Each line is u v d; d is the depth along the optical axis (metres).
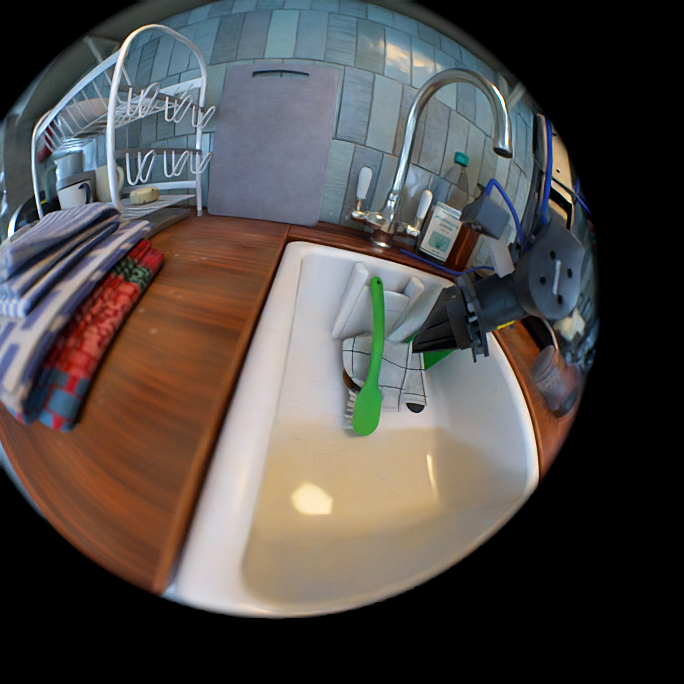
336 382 0.296
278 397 0.116
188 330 0.137
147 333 0.127
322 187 0.334
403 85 0.179
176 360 0.115
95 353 0.086
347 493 0.148
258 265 0.227
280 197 0.357
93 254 0.111
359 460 0.187
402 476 0.154
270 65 0.208
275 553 0.058
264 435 0.090
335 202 0.398
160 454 0.065
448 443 0.160
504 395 0.102
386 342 0.258
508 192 0.210
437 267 0.322
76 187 0.199
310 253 0.302
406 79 0.164
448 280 0.291
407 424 0.225
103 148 0.343
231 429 0.090
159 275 0.190
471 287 0.131
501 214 0.068
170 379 0.103
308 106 0.255
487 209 0.077
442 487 0.109
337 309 0.363
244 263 0.228
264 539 0.081
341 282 0.328
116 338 0.117
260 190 0.355
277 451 0.193
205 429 0.083
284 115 0.272
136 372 0.100
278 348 0.141
